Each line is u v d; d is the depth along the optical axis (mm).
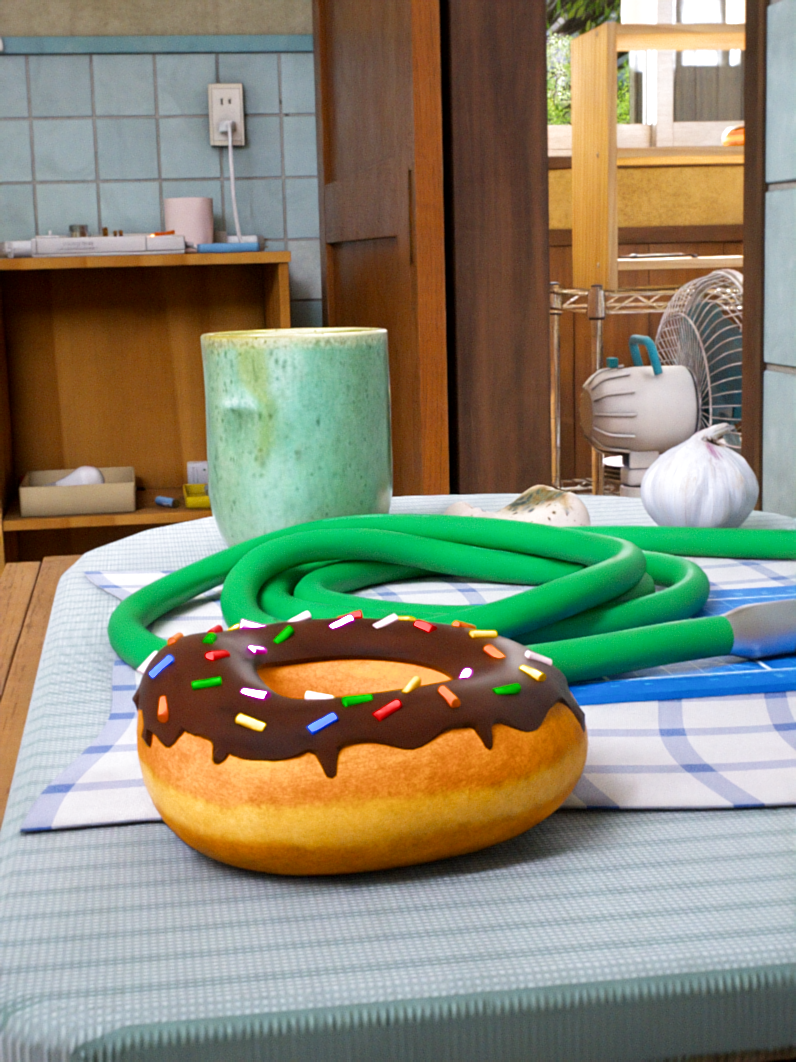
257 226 2837
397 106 1935
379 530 636
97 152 2778
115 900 337
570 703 367
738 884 336
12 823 388
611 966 301
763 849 355
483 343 1915
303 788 331
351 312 2536
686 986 299
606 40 2620
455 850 344
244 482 679
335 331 736
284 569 606
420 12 1813
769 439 982
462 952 307
